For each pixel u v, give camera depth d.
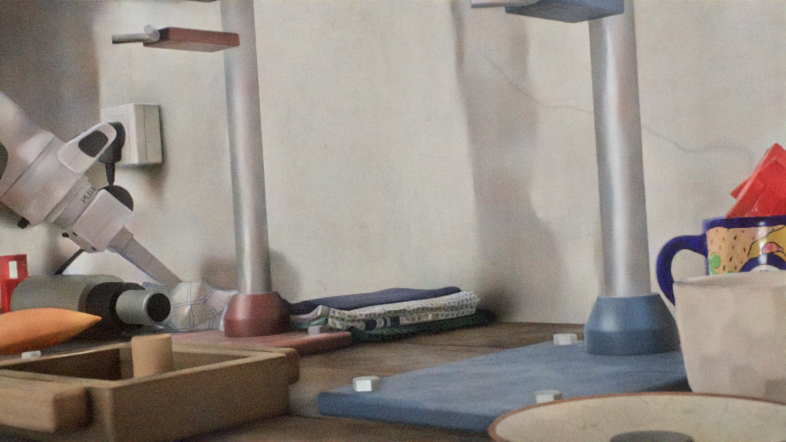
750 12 0.896
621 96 0.698
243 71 0.958
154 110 1.451
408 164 1.160
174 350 0.692
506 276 1.078
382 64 1.180
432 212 1.140
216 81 1.376
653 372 0.613
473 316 1.042
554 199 1.036
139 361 0.652
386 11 1.172
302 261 1.281
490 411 0.536
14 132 1.109
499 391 0.583
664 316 0.694
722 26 0.913
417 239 1.156
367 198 1.204
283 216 1.301
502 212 1.078
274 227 1.312
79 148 1.140
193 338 0.962
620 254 0.700
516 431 0.438
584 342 0.764
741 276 0.566
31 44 1.684
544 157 1.041
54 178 1.118
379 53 1.182
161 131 1.461
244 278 0.959
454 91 1.113
